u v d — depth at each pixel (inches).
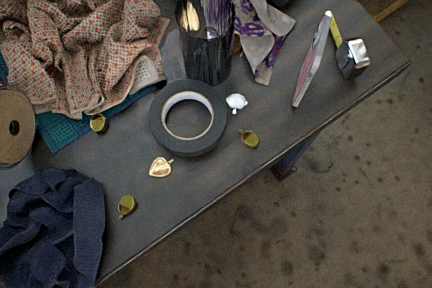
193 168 23.11
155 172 22.84
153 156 23.25
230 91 24.20
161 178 22.96
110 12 23.47
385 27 64.11
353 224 57.04
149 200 22.68
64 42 23.51
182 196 22.74
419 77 62.22
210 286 54.98
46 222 21.43
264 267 55.61
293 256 55.98
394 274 55.55
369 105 61.11
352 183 58.37
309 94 24.20
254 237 56.51
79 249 20.87
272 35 23.73
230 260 55.78
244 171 23.10
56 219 21.61
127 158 23.21
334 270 55.60
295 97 22.52
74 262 21.06
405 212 57.49
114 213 22.49
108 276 21.81
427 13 64.75
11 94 20.28
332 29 24.81
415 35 63.84
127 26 22.36
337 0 25.66
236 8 23.96
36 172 21.64
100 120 23.16
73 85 23.08
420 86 61.89
